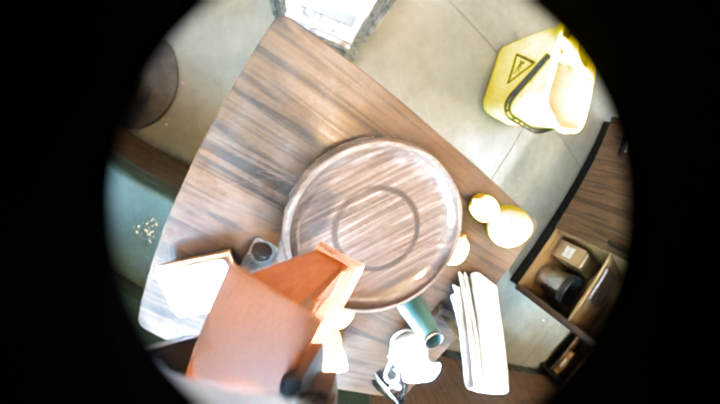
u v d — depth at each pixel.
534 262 1.566
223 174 0.339
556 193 1.589
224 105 0.313
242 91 0.314
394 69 1.061
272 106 0.331
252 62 0.306
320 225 0.352
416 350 0.466
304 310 0.067
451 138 1.240
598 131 1.555
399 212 0.381
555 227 1.529
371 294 0.412
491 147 1.323
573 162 1.555
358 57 1.006
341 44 0.853
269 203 0.370
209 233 0.358
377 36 0.998
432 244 0.418
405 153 0.346
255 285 0.069
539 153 1.437
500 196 0.489
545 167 1.486
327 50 0.327
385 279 0.414
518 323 1.945
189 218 0.343
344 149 0.307
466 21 1.072
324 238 0.360
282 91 0.328
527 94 0.929
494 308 0.487
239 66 0.895
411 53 1.058
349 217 0.361
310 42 0.318
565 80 1.019
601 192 1.338
